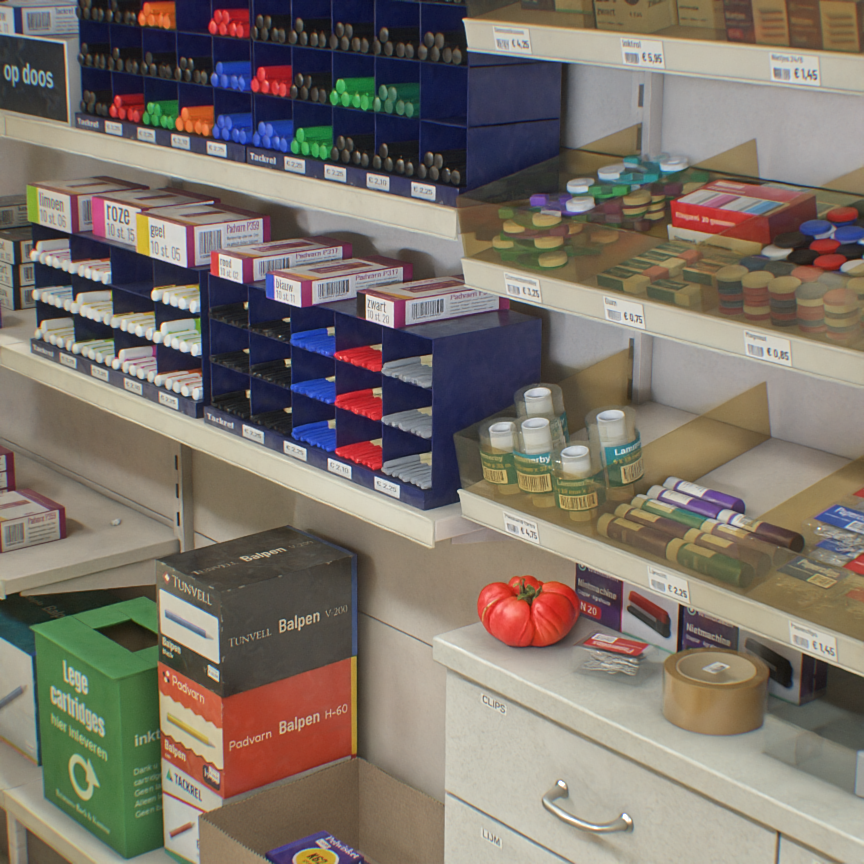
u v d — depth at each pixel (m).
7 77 2.806
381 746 2.850
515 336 2.174
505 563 2.541
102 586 3.108
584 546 1.975
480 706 2.087
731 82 2.083
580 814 1.985
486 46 1.961
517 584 2.082
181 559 2.732
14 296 3.104
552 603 2.037
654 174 2.026
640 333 2.235
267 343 2.405
